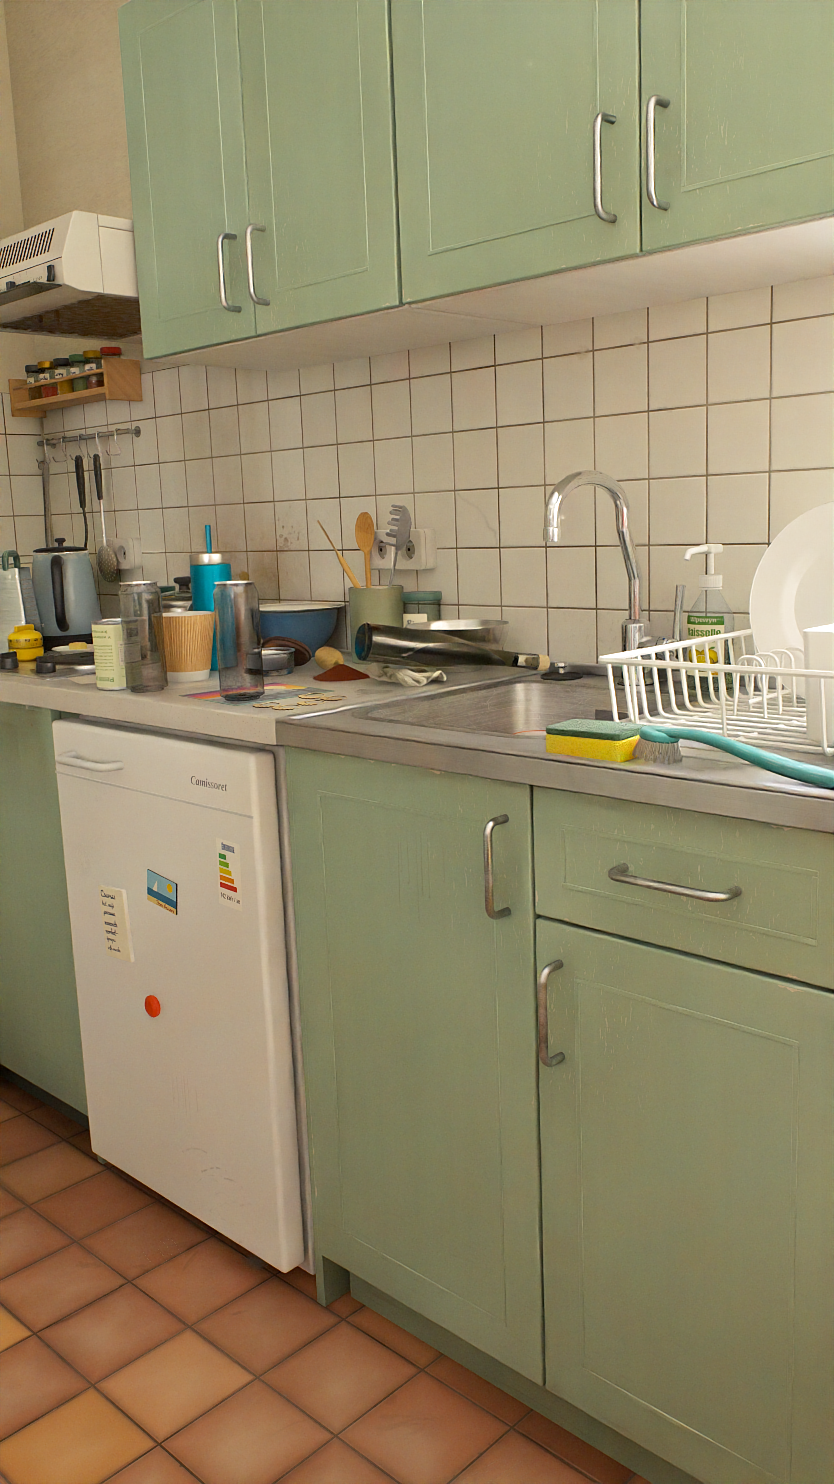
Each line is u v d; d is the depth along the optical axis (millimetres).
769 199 1288
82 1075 2167
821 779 1092
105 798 1927
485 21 1509
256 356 2129
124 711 1843
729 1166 1213
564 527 1939
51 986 2199
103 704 1883
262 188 1843
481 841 1385
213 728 1687
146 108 2012
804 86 1244
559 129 1457
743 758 1155
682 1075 1236
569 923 1326
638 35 1368
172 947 1854
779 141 1271
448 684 1842
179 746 1758
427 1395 1594
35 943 2218
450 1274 1540
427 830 1445
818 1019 1118
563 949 1323
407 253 1658
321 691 1806
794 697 1435
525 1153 1412
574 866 1294
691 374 1739
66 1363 1682
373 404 2196
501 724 1848
